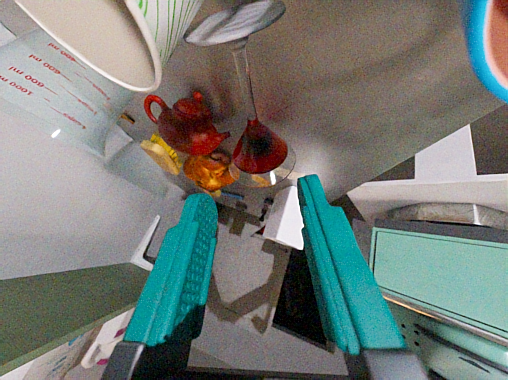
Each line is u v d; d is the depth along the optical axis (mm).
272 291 1911
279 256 2059
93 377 690
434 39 108
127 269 595
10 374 277
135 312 57
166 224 839
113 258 585
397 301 309
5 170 291
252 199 662
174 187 800
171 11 79
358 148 217
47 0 82
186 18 94
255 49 151
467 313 251
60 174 366
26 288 332
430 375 284
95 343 481
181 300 64
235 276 1990
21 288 328
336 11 112
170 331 53
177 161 515
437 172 396
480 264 264
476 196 287
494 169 1066
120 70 105
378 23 110
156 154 403
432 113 148
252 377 59
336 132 205
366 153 220
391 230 370
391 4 101
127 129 444
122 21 106
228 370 65
